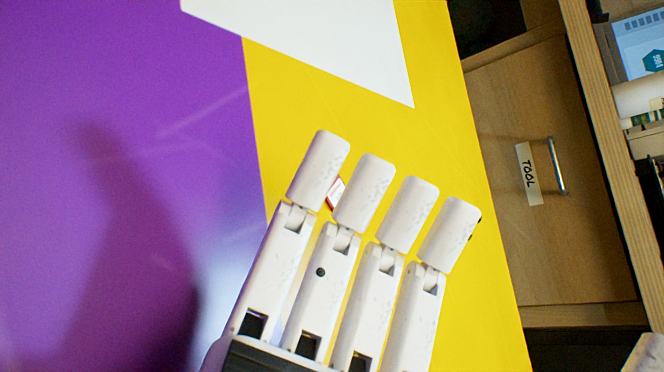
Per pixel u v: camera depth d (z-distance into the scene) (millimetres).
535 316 748
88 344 132
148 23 178
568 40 747
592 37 681
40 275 126
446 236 158
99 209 144
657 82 653
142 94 168
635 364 137
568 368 1228
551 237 723
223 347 118
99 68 156
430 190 154
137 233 153
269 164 218
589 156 697
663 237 833
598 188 685
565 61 730
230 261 183
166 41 184
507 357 437
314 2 293
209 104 195
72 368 127
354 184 151
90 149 147
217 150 192
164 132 172
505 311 467
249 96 218
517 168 767
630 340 1083
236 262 186
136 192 156
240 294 137
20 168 129
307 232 149
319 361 135
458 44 1282
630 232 630
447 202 162
